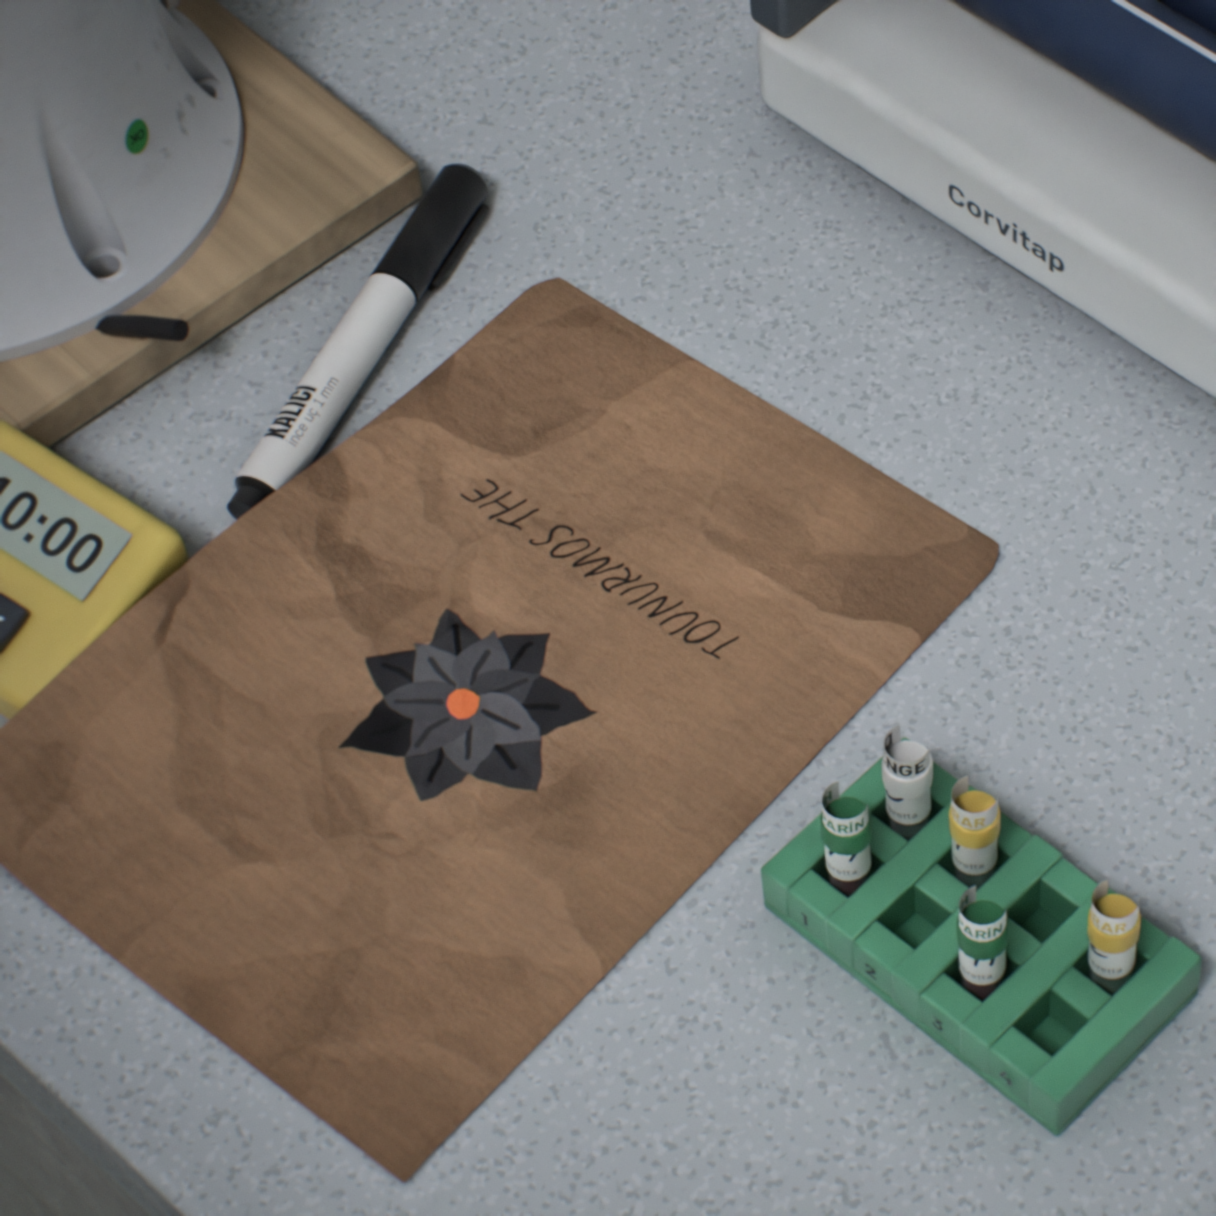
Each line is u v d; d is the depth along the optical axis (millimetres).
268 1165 813
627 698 891
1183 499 928
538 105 1026
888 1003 833
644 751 881
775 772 875
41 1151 1122
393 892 857
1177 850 860
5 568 896
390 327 960
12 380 943
